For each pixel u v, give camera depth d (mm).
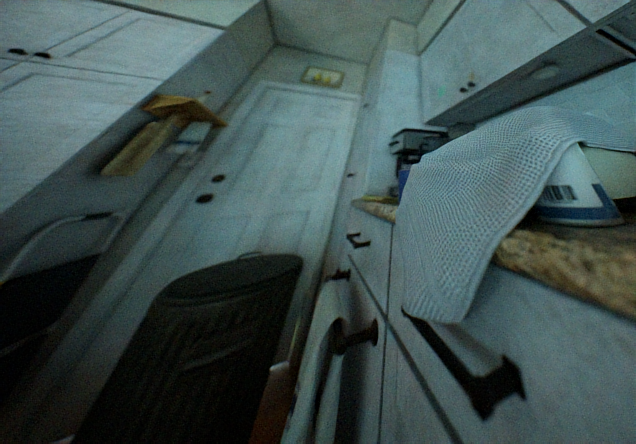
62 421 675
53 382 695
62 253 743
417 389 208
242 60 1519
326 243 1229
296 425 279
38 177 623
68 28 893
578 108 697
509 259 146
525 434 122
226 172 1250
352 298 466
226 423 506
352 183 1082
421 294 189
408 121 1111
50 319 696
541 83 750
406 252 257
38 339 673
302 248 1187
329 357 380
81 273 771
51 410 678
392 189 730
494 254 158
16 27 823
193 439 464
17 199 585
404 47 1557
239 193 1220
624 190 247
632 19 464
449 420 176
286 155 1451
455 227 205
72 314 784
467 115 1068
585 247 117
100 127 747
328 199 1396
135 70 904
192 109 1054
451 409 168
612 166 273
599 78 666
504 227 163
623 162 296
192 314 555
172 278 940
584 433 101
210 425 486
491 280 171
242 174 1280
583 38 520
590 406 102
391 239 377
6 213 571
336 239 1050
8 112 680
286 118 1614
